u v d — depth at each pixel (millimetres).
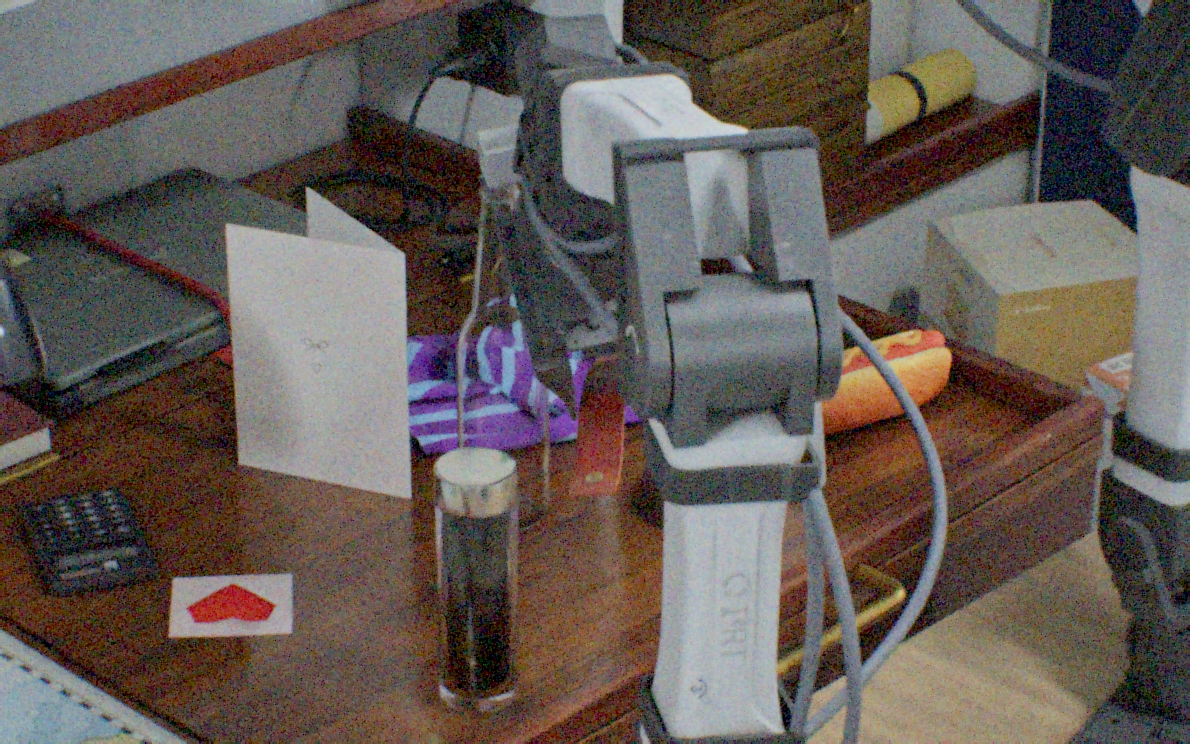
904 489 2053
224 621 1902
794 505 2034
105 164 2396
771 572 1444
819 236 1394
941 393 2175
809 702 1472
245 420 2064
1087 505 2147
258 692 1834
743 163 1423
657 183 1386
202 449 2100
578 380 2160
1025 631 1896
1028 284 2663
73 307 2225
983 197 3027
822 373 1391
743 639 1457
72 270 2280
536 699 1828
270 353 2033
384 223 2424
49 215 2340
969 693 1835
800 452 1415
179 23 2056
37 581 1945
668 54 2731
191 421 2136
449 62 2353
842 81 2846
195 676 1849
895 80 2993
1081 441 2103
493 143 1787
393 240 2400
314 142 2557
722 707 1473
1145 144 1652
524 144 1629
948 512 2005
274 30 2122
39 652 1871
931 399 2167
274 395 2046
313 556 1975
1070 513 2132
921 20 3113
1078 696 1831
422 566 1964
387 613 1914
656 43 2740
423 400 2162
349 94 2568
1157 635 1773
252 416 2061
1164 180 1665
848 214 2842
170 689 1836
